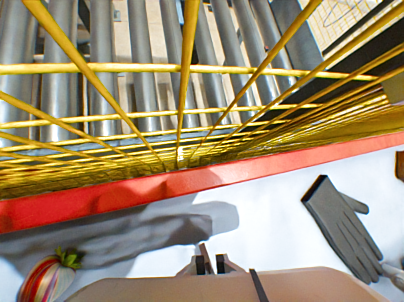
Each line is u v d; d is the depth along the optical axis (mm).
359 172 275
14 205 72
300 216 220
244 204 200
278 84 607
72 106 372
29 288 100
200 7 516
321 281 73
